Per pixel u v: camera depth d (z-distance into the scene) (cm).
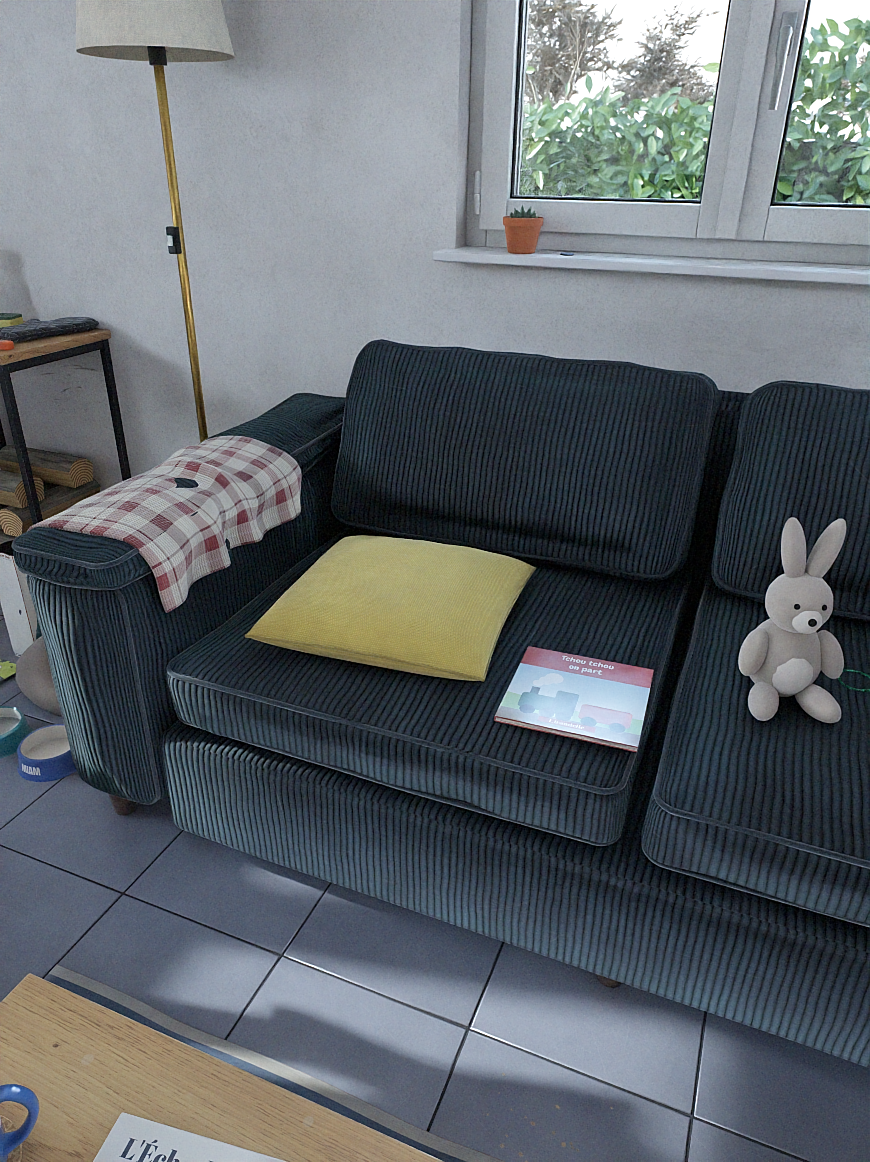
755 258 174.5
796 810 108.1
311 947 139.1
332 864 139.7
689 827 108.8
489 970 135.5
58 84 213.1
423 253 194.9
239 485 157.2
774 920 110.2
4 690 204.9
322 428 186.6
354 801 131.4
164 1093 75.7
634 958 121.6
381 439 172.9
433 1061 121.8
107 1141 71.4
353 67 183.2
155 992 131.4
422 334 203.6
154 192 215.6
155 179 213.9
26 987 85.2
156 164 212.0
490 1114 115.1
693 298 176.4
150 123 207.8
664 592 162.7
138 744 146.6
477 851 125.1
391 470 172.1
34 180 228.4
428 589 136.3
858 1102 117.0
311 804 135.3
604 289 182.7
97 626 135.1
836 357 170.7
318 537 187.5
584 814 114.6
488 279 191.6
